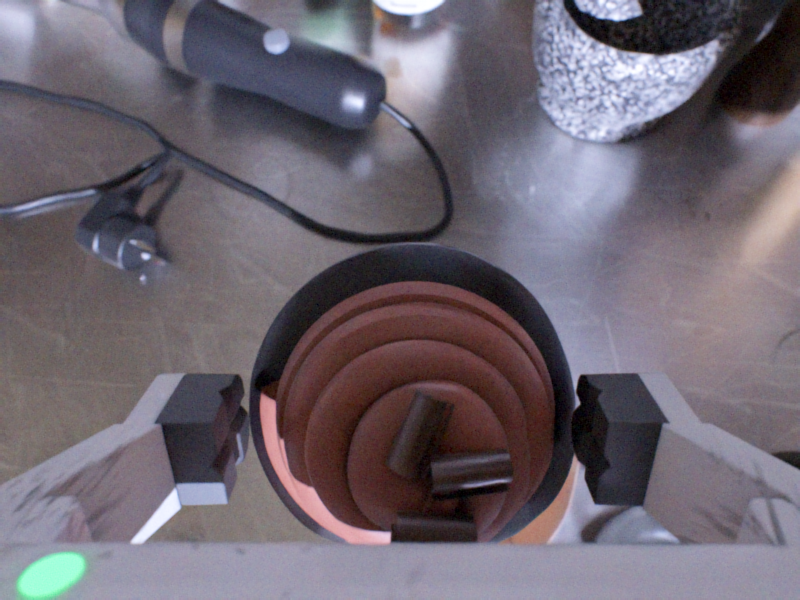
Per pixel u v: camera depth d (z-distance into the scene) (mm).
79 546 61
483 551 60
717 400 386
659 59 369
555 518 295
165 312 424
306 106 448
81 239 415
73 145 483
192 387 102
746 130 465
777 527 71
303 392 96
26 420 398
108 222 412
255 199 457
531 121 476
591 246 432
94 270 439
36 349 417
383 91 447
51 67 515
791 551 60
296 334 107
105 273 437
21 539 71
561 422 113
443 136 473
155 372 407
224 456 101
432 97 488
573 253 430
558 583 55
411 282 103
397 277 105
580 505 365
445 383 89
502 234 438
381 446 88
